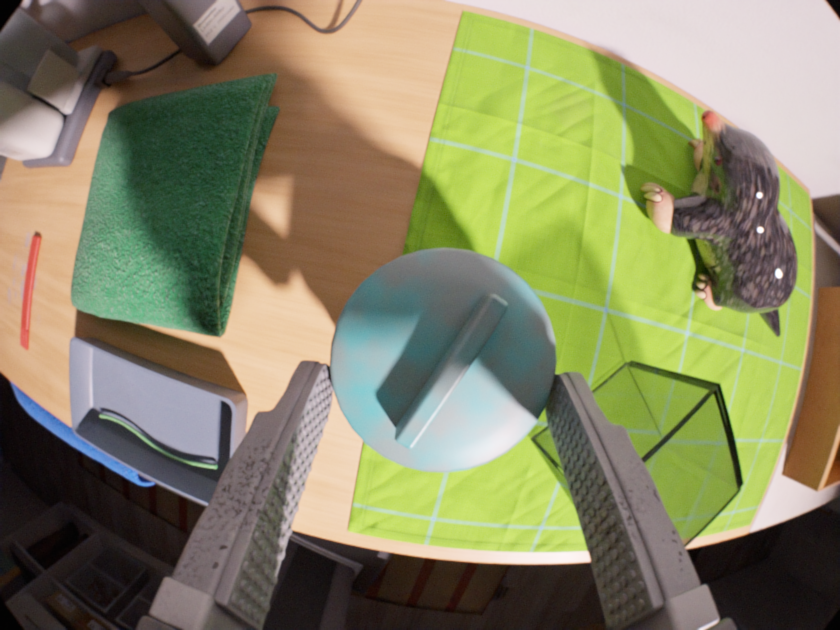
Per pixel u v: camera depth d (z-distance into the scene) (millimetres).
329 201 180
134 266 143
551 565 1116
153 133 152
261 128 173
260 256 179
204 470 179
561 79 181
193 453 179
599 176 184
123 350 173
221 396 159
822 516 915
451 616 1109
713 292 177
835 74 71
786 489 228
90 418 172
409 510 186
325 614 599
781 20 73
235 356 180
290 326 181
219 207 152
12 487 841
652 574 52
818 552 800
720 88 167
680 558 53
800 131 146
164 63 166
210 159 155
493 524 188
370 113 179
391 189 181
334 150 179
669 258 188
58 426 200
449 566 1094
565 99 182
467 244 182
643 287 187
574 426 106
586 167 184
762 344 194
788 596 745
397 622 1101
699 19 118
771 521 228
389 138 180
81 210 171
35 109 109
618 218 185
